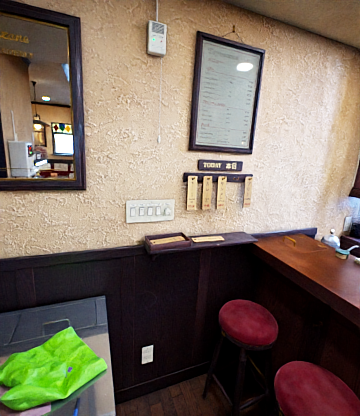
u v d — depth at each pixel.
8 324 0.987
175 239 1.241
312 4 1.104
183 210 1.308
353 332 1.031
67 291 1.160
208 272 1.467
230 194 1.403
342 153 1.696
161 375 1.523
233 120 1.280
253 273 1.623
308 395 0.873
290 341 1.361
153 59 1.068
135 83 1.063
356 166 1.789
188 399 1.490
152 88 1.095
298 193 1.620
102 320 1.045
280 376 0.951
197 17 1.097
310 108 1.488
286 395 0.875
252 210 1.505
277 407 0.886
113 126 1.070
